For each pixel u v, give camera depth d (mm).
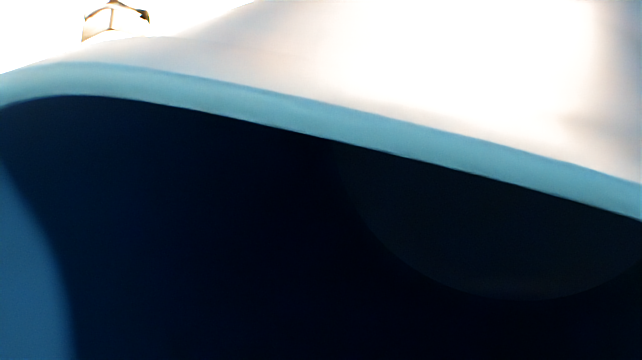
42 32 406
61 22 403
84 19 364
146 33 357
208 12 402
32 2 398
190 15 403
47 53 412
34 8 400
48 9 400
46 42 409
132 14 359
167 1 399
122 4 360
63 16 402
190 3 399
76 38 408
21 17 402
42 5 399
